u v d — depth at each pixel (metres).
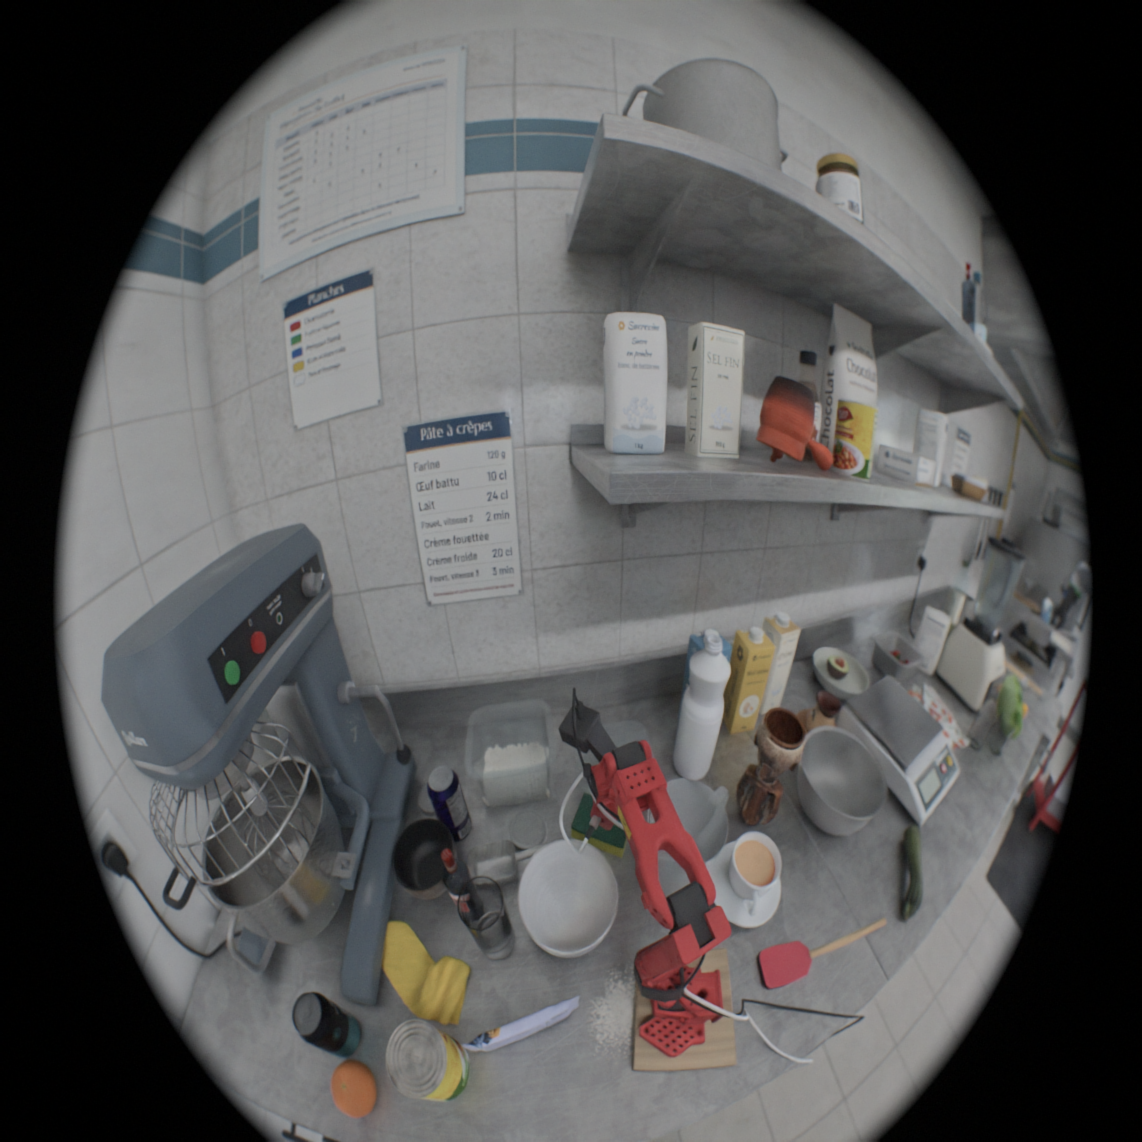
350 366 0.478
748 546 0.746
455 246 0.443
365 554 0.609
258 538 0.387
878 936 0.300
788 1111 0.459
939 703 0.634
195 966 0.217
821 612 0.875
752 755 0.652
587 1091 0.245
